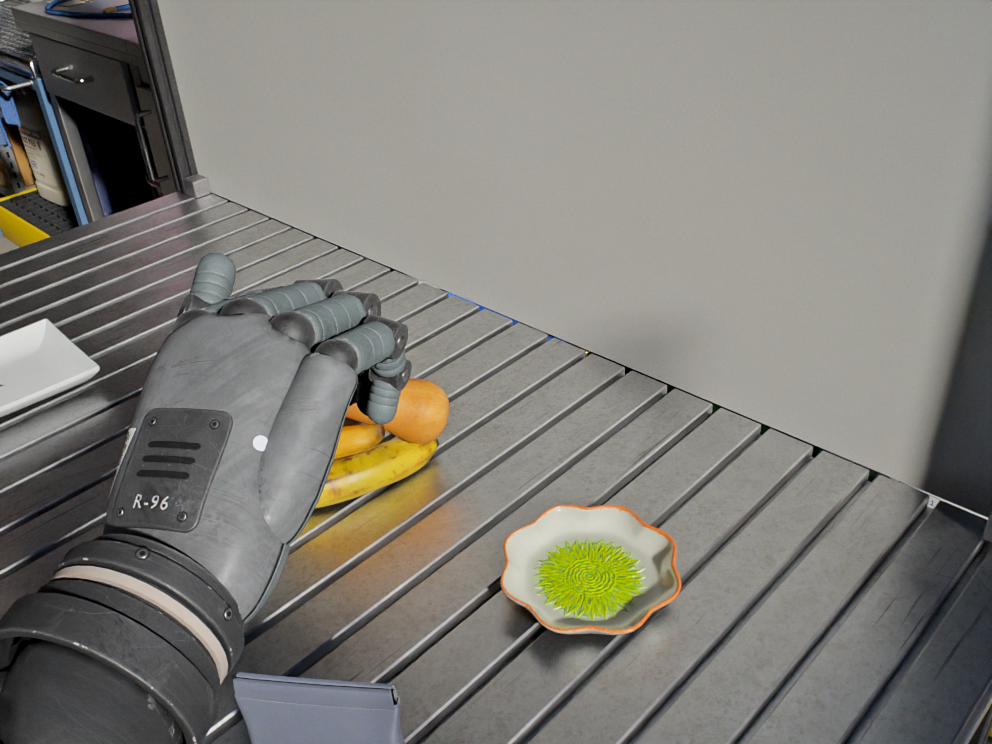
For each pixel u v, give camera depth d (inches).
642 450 34.83
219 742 25.26
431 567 30.55
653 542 29.90
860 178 28.88
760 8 28.75
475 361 40.56
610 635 27.63
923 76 26.32
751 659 26.64
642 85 32.93
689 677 26.81
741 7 29.16
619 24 32.50
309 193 50.75
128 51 77.07
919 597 28.24
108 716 9.29
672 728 24.90
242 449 11.59
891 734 24.42
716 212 33.09
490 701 25.91
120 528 11.47
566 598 28.46
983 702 25.63
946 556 29.58
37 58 91.94
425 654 27.39
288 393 12.02
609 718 25.26
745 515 31.78
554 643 27.48
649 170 34.32
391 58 41.44
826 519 31.44
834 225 30.17
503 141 38.86
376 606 29.12
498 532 31.54
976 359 28.82
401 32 40.28
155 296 47.17
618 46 32.92
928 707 25.04
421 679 26.65
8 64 98.94
